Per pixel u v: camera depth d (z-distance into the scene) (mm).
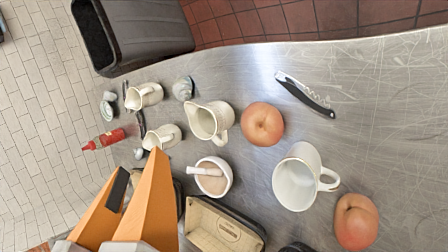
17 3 735
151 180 72
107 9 643
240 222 292
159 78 399
